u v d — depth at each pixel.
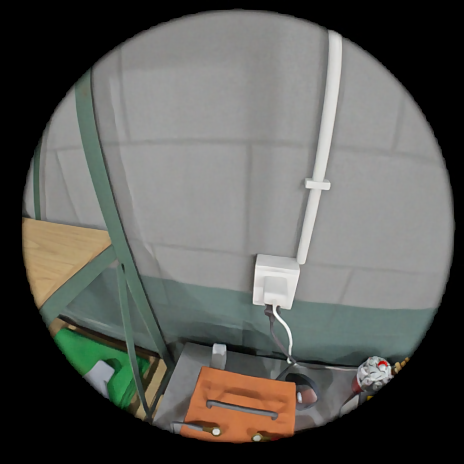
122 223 0.381
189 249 0.378
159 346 0.542
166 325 0.543
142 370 0.556
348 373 0.452
